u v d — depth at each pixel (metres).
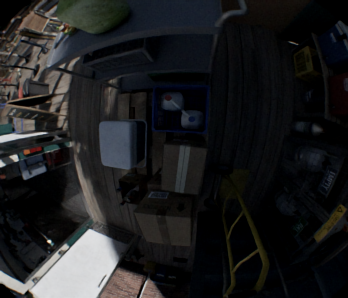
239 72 0.889
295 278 0.316
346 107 0.311
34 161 0.969
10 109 0.576
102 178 1.516
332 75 0.359
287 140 0.939
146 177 1.194
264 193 1.204
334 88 0.366
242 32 0.701
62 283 0.488
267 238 0.852
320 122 0.775
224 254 0.731
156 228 0.622
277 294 0.257
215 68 0.919
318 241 0.315
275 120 0.964
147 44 0.412
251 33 0.682
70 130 1.389
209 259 0.737
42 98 0.965
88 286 0.620
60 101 1.285
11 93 1.527
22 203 1.608
